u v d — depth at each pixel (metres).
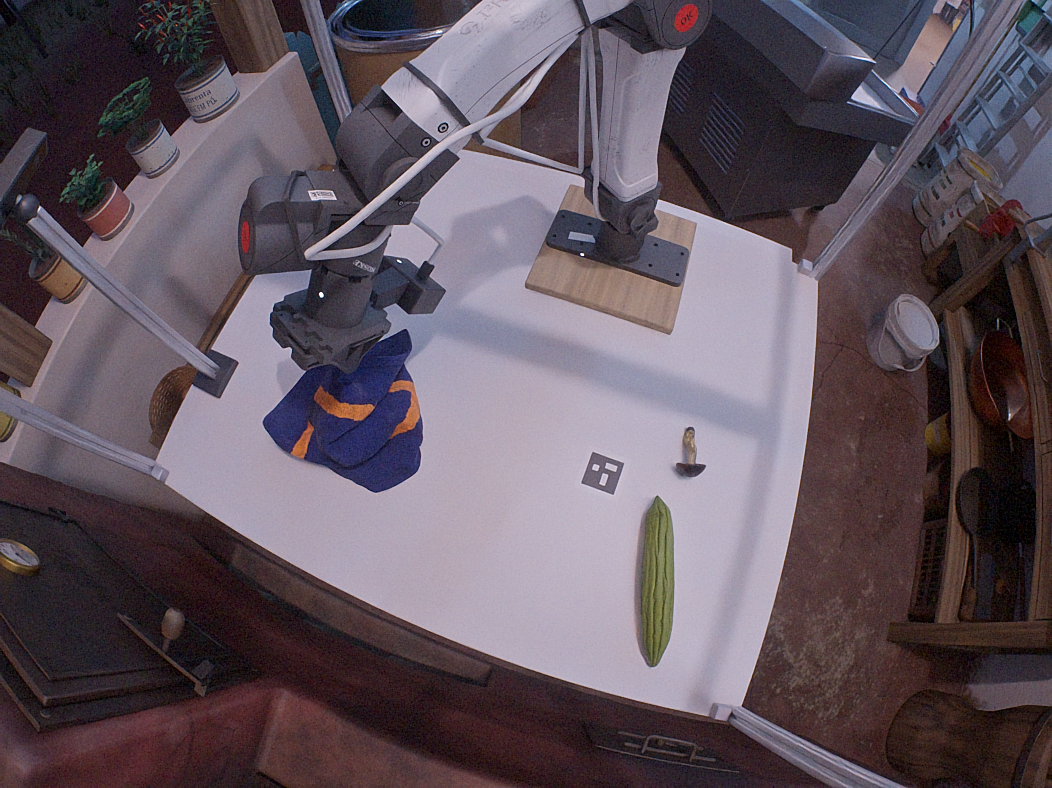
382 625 1.233
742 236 0.684
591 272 0.628
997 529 1.088
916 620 1.225
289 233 0.288
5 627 0.206
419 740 0.545
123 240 0.776
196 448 0.551
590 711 1.003
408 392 0.553
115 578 0.474
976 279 1.225
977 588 1.022
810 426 1.507
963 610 0.982
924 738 0.900
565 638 0.477
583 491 0.538
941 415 1.519
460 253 0.660
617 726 0.927
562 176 0.723
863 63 0.832
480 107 0.287
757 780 0.656
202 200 0.971
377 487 0.532
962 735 0.772
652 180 0.479
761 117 1.286
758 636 0.470
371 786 0.479
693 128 1.696
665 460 0.551
